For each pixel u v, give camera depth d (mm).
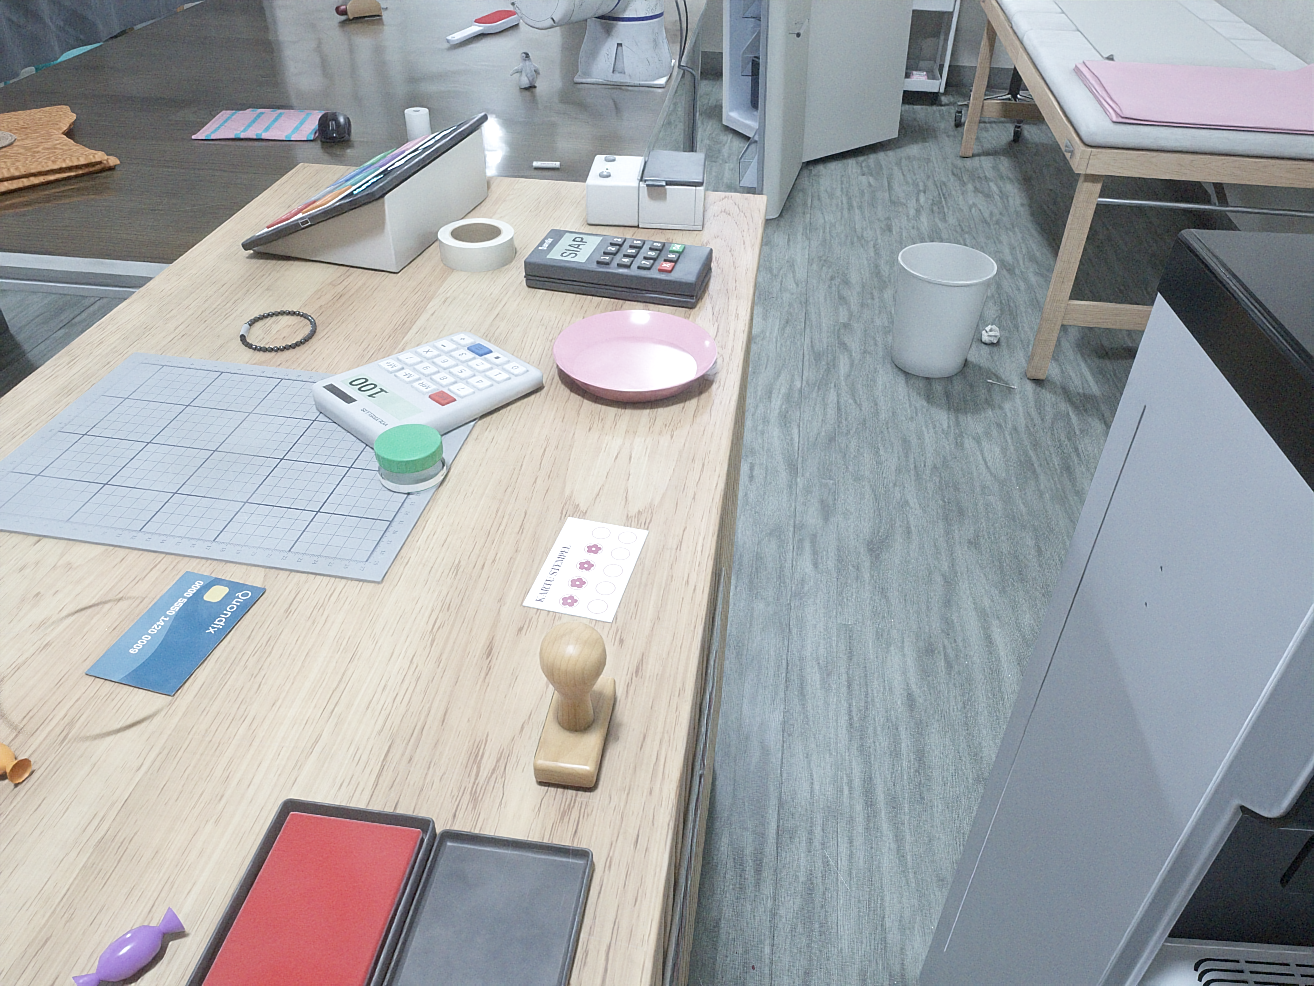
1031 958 900
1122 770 734
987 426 2397
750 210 1077
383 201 889
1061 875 840
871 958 1340
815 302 2912
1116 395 2524
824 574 1959
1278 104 2247
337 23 2443
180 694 522
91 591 583
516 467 690
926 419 2417
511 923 422
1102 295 2986
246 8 2555
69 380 770
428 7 2606
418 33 2377
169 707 515
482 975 404
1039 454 2306
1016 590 1932
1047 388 2545
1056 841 854
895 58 3776
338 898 417
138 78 2026
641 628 567
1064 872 833
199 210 1477
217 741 498
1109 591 772
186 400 746
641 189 1005
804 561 1989
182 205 1491
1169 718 667
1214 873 723
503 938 416
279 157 1667
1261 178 2175
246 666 538
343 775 483
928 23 4640
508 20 2419
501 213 1057
